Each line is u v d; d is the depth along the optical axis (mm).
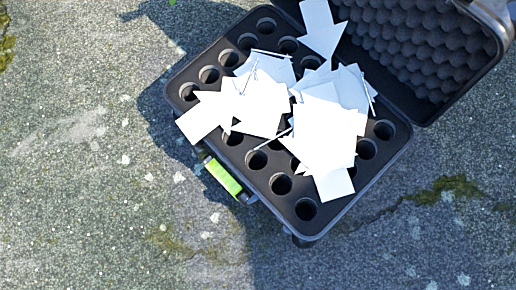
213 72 867
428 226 859
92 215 903
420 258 840
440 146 911
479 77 532
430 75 707
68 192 922
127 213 901
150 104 979
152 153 941
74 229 895
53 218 905
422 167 898
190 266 860
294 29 854
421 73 734
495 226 850
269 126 769
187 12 1054
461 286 818
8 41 1061
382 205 878
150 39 1035
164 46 1026
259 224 879
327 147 755
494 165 891
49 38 1055
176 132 953
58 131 970
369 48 796
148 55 1020
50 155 952
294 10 854
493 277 819
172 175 922
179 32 1036
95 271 865
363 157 872
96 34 1049
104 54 1029
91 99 992
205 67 843
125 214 900
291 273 845
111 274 862
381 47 760
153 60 1015
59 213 908
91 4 1080
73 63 1026
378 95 796
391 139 771
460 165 895
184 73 836
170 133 953
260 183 758
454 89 680
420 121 756
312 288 834
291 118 784
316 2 782
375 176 749
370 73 801
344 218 874
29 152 958
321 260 850
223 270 854
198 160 930
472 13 463
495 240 841
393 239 855
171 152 939
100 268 867
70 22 1066
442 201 873
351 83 790
